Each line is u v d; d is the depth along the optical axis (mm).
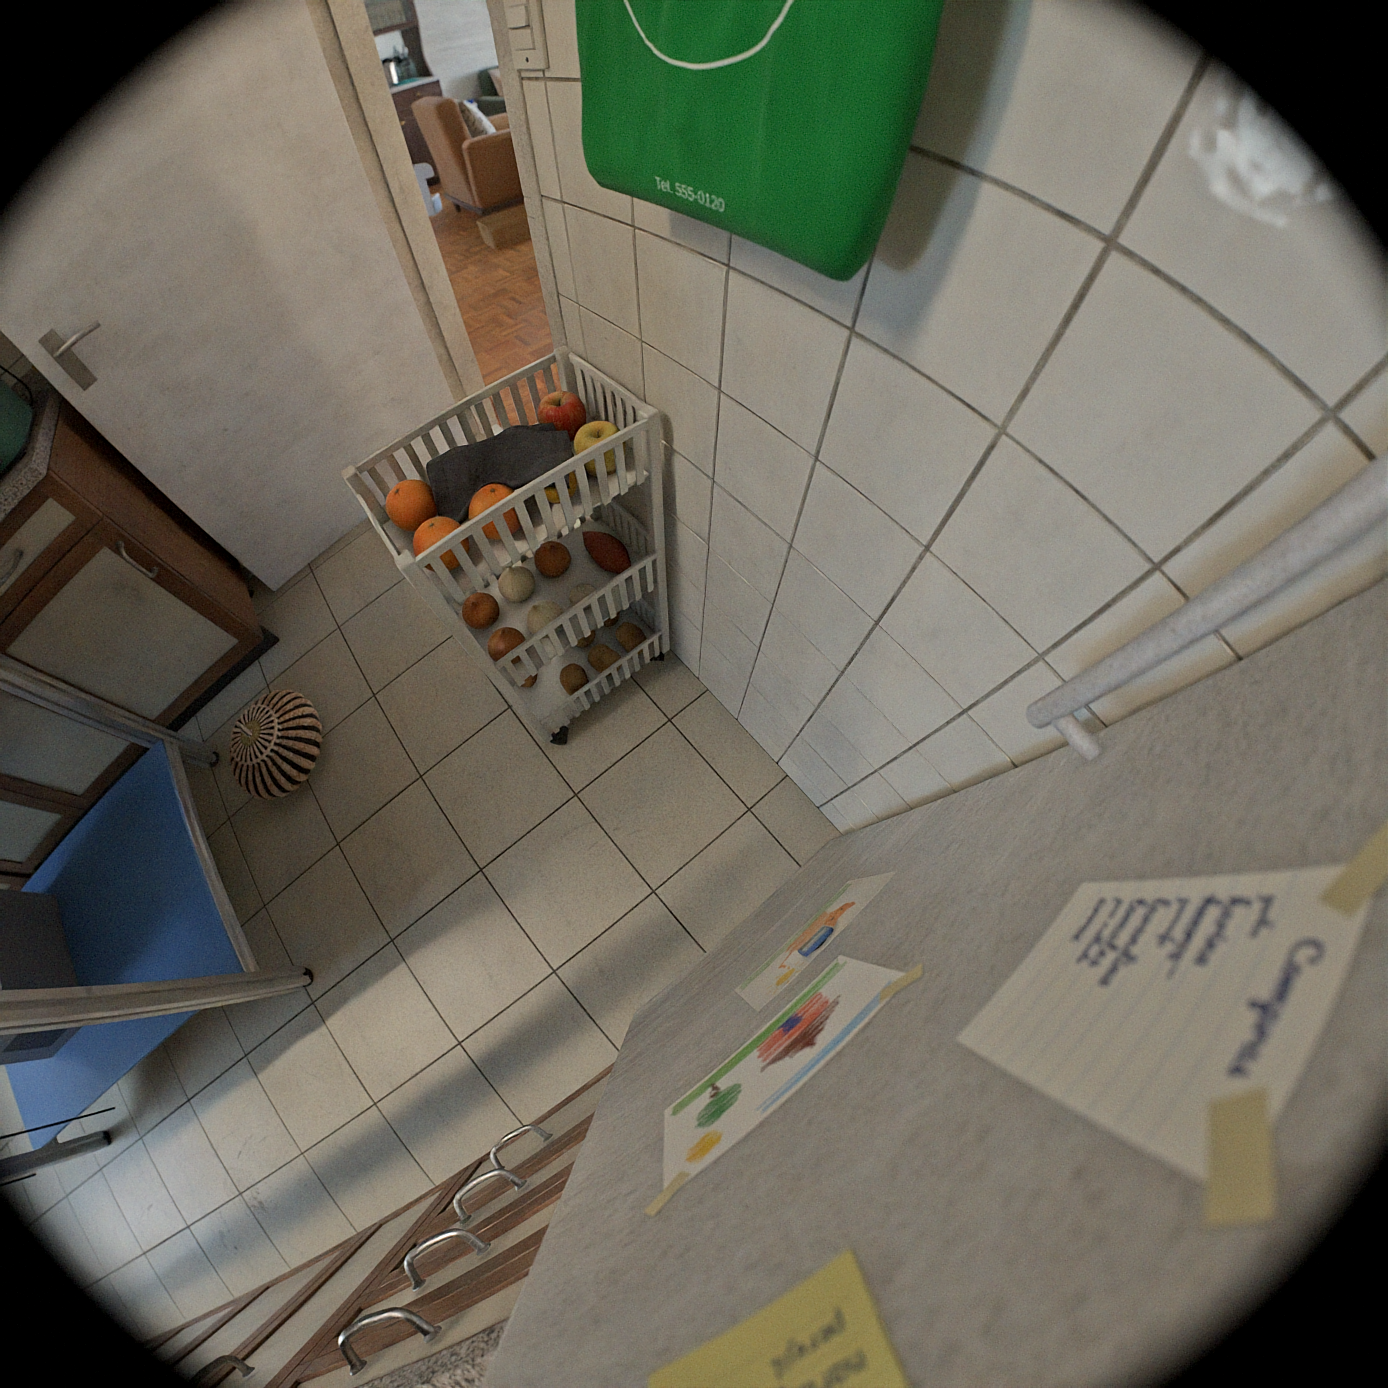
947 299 274
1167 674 307
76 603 762
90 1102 661
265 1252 741
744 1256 150
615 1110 456
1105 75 111
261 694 1316
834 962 418
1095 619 342
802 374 427
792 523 600
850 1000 324
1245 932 106
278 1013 998
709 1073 387
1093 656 361
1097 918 183
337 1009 1015
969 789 544
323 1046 978
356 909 1107
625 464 725
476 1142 917
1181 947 127
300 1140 880
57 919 811
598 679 1134
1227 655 255
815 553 603
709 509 735
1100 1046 125
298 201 719
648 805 1212
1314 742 126
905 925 368
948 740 614
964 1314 75
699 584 941
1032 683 440
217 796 1199
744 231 269
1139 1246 60
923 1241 108
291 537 1363
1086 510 295
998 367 281
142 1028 755
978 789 513
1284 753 140
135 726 938
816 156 193
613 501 940
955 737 597
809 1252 133
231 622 1146
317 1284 501
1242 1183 53
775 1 134
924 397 346
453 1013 1028
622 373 659
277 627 1400
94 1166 741
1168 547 257
